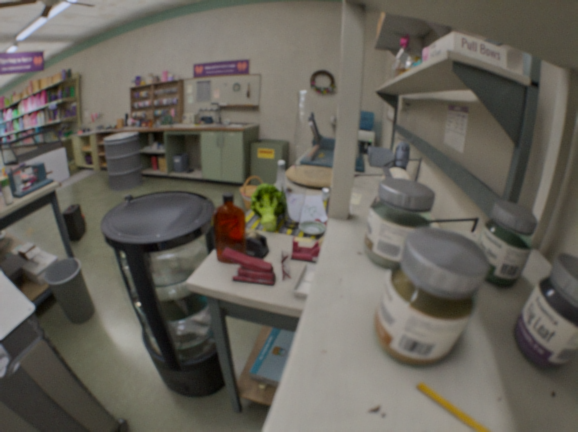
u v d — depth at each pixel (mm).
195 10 3516
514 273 230
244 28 3539
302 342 196
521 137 357
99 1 2416
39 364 440
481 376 147
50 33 2880
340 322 216
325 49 3441
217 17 3523
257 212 1036
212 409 1104
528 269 274
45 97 4441
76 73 4382
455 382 148
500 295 233
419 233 178
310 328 210
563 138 242
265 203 992
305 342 196
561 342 117
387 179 293
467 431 109
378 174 1770
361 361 178
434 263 144
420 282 152
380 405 142
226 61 3828
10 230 2404
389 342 172
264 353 1206
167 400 1103
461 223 770
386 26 1203
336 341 197
